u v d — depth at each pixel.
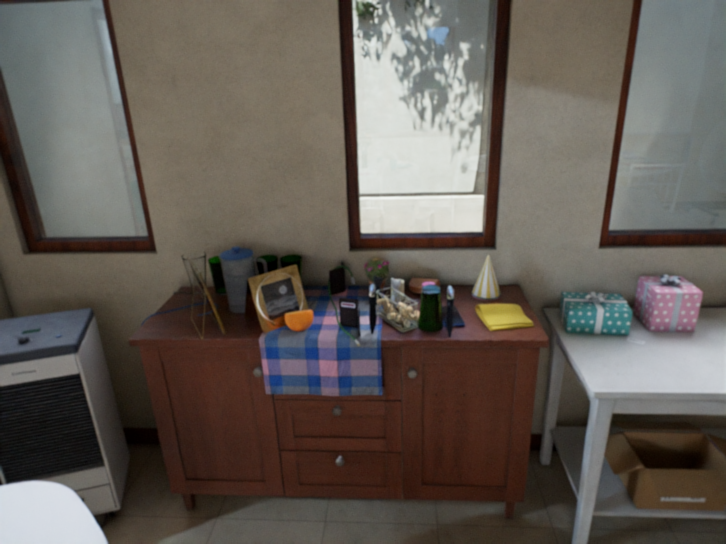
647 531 1.998
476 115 5.587
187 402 1.924
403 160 5.815
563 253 2.079
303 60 1.876
